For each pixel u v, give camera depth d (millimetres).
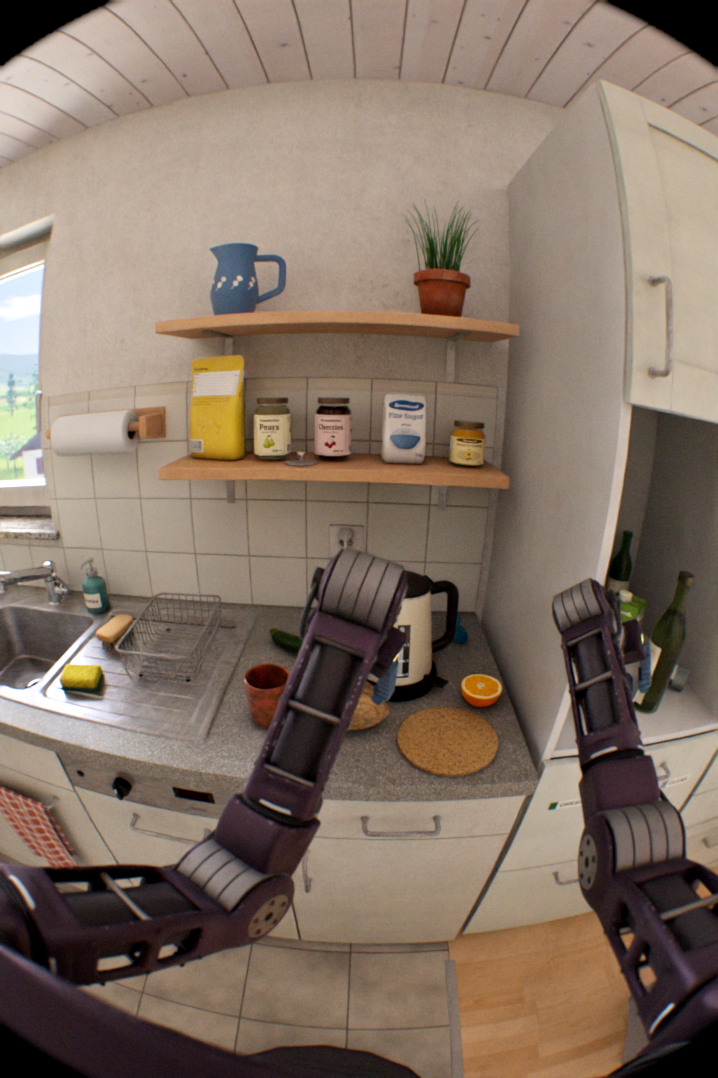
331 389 1062
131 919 209
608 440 567
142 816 771
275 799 340
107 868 245
